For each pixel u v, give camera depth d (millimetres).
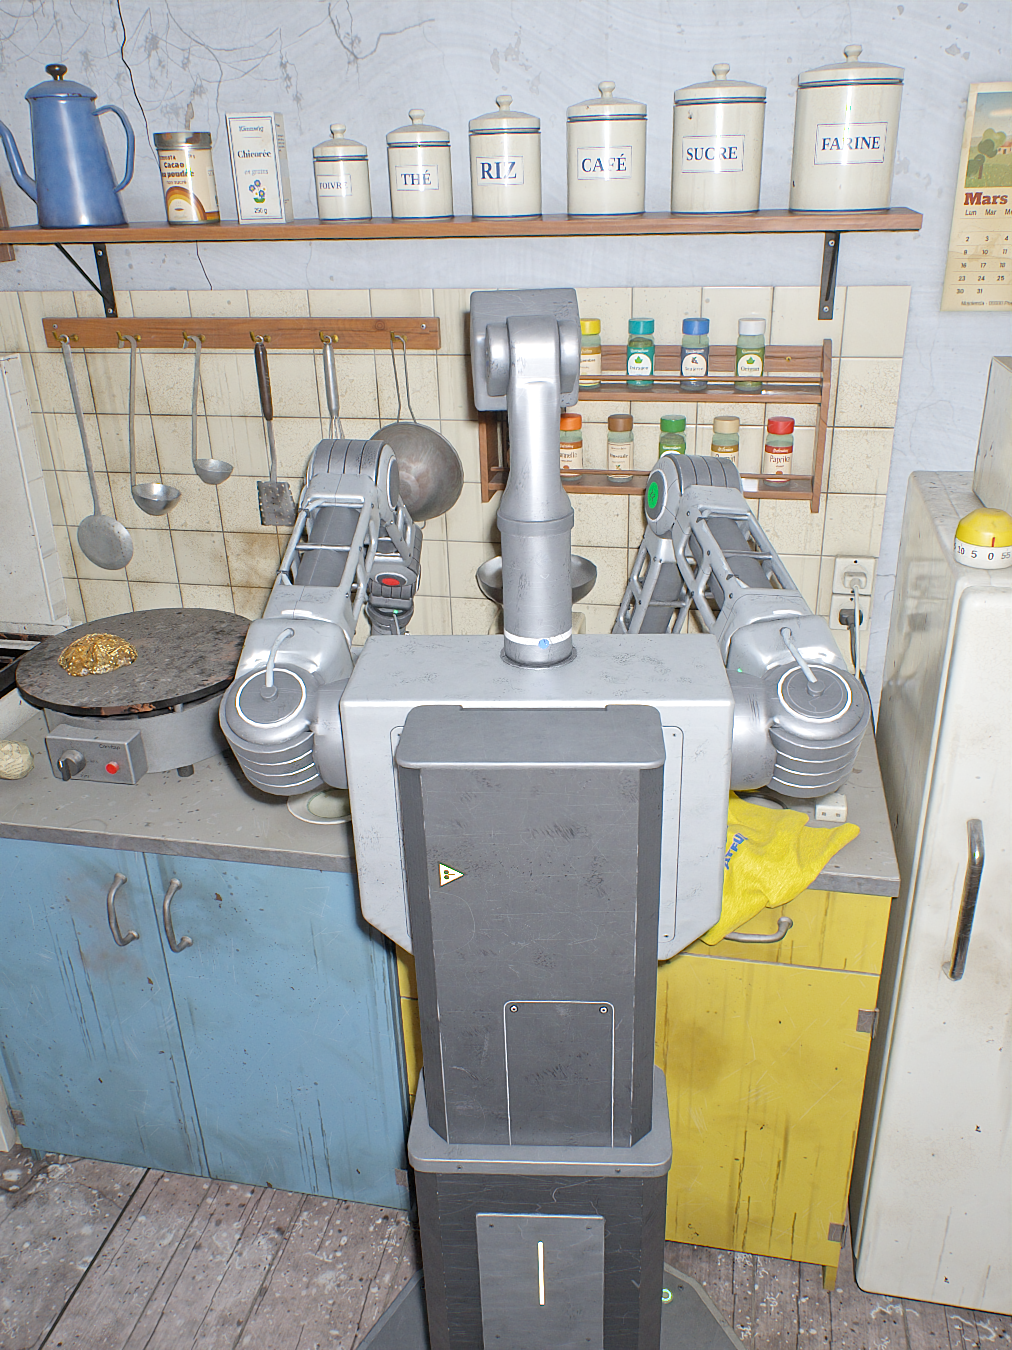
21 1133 2024
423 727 842
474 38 1618
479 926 855
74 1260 1887
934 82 1526
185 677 1735
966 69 1512
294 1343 1745
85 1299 1823
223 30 1683
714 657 966
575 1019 890
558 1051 906
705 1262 1853
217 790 1743
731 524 1189
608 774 791
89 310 1913
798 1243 1741
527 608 934
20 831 1675
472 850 825
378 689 926
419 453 1823
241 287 1846
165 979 1777
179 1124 1923
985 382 1675
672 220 1479
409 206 1593
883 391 1707
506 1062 914
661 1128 966
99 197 1690
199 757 1767
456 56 1633
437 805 810
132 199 1820
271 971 1722
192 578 2100
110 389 1968
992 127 1524
